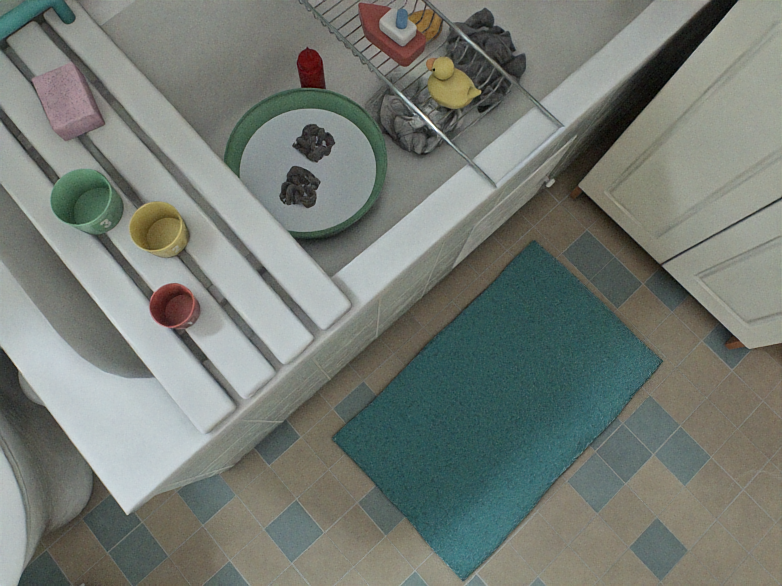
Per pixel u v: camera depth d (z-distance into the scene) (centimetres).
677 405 131.8
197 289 75.5
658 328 136.1
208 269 76.2
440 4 135.8
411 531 125.0
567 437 129.3
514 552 124.0
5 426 93.1
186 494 126.5
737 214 101.3
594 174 126.6
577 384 132.5
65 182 74.7
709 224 108.6
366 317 96.9
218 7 102.6
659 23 88.9
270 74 126.0
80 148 80.4
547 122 84.6
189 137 80.8
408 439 129.3
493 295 137.1
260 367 73.1
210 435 73.6
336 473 127.8
